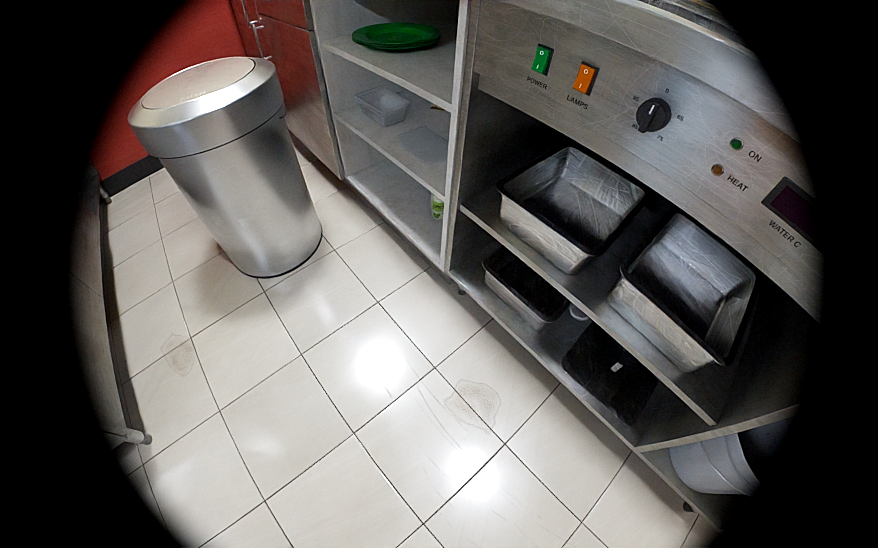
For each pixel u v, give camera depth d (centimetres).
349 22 79.7
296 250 104.5
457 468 76.3
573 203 76.8
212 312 96.8
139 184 134.8
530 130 73.2
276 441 76.2
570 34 32.6
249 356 89.4
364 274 110.4
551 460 78.3
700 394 49.2
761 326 54.5
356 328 98.1
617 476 75.7
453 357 94.6
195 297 99.5
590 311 58.9
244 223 84.0
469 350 96.3
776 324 49.2
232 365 87.1
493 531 67.5
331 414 82.1
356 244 118.2
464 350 96.2
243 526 62.4
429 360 93.7
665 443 58.1
